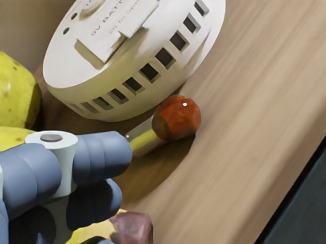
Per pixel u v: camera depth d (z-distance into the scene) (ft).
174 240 0.575
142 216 0.546
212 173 0.597
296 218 0.606
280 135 0.556
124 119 0.824
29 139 0.288
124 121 0.824
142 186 0.681
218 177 0.585
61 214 0.316
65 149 0.281
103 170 0.304
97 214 0.334
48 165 0.267
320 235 0.658
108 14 0.812
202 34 0.730
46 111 1.098
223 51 0.738
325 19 0.618
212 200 0.570
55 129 1.004
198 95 0.716
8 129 0.561
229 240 0.536
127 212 0.557
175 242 0.571
